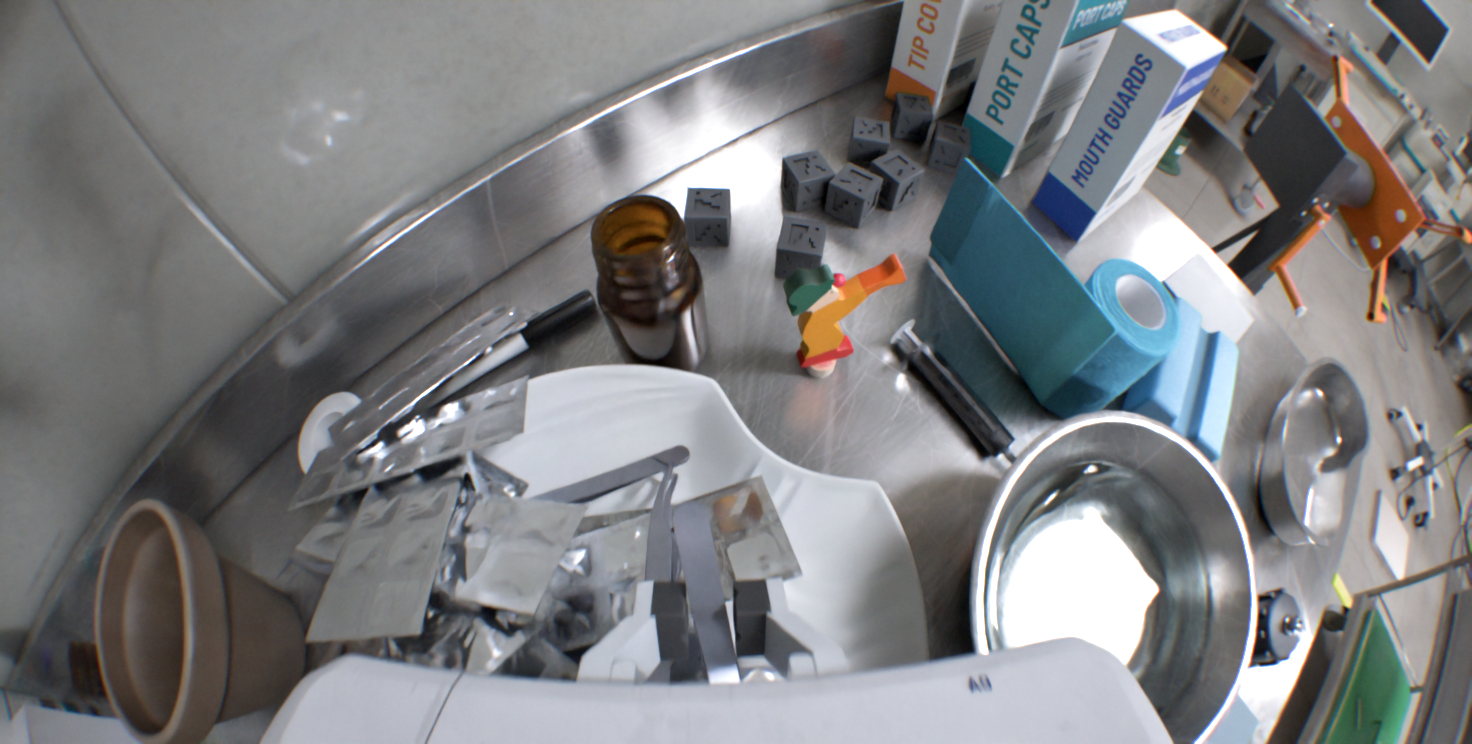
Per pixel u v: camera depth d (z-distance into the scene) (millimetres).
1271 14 948
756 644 141
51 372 106
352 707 83
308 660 202
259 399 222
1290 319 1330
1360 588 886
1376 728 523
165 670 137
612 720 92
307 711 76
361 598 140
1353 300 1401
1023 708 91
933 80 333
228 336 198
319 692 83
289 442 256
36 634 109
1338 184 444
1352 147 484
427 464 190
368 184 212
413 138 213
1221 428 219
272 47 130
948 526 238
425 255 252
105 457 155
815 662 118
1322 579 206
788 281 206
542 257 309
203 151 133
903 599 201
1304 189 489
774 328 285
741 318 288
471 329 271
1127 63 210
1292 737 742
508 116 243
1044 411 263
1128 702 86
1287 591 207
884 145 319
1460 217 895
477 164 251
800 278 202
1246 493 237
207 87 118
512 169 253
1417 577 544
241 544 226
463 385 265
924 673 104
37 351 94
